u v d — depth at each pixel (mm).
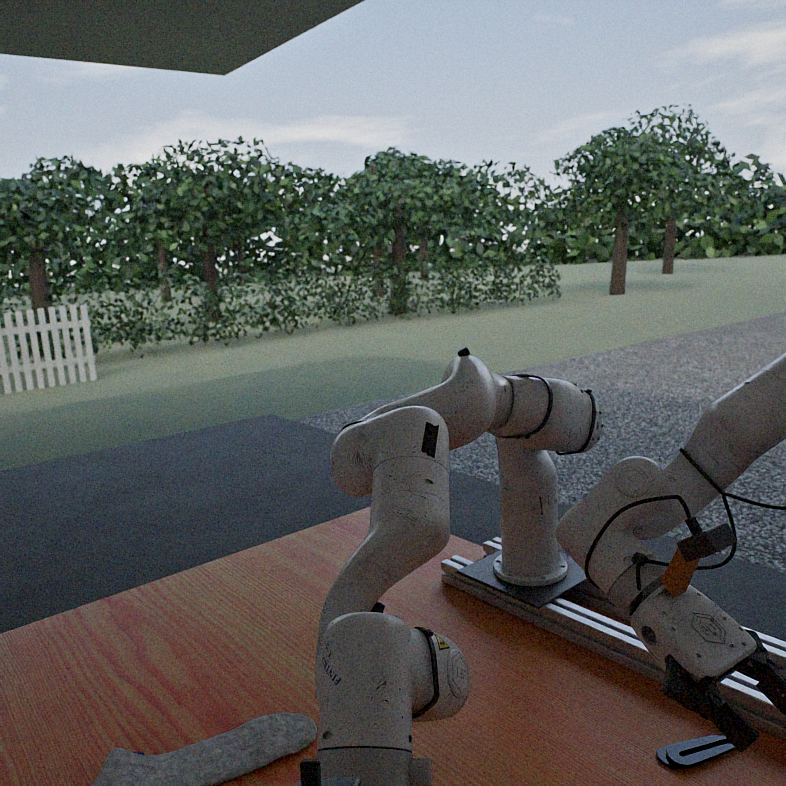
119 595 1312
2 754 896
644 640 781
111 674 1060
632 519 837
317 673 654
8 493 4759
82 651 1128
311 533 1550
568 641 1075
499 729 890
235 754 861
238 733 896
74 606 3119
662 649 759
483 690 970
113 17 4476
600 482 870
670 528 915
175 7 4371
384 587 744
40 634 1188
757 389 851
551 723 895
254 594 1286
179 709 968
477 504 4051
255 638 1137
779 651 948
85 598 3189
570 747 851
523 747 856
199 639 1144
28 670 1083
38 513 4335
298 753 869
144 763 844
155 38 4956
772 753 819
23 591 3293
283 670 1045
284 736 888
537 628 1117
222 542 3728
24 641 1168
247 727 903
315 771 443
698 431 913
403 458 748
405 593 1256
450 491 4291
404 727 547
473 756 846
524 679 989
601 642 1036
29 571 3508
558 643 1072
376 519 722
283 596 1272
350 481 809
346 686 551
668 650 752
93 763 871
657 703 920
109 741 910
